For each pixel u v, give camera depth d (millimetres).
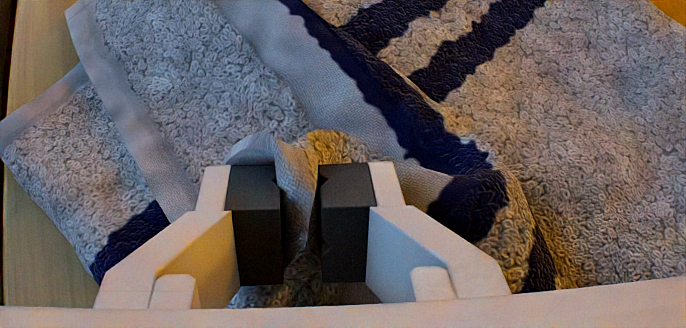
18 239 145
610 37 163
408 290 80
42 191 136
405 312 63
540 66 159
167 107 146
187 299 73
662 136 142
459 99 147
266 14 141
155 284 75
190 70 147
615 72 157
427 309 64
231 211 93
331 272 103
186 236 86
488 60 157
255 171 104
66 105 154
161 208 134
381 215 93
